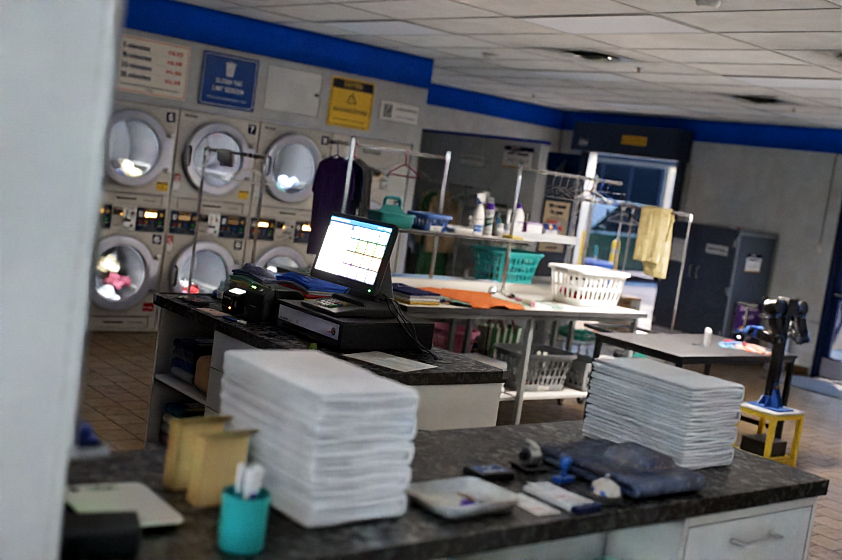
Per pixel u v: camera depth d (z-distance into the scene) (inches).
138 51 350.40
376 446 82.52
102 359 318.79
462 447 109.53
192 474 81.63
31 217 57.91
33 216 57.97
